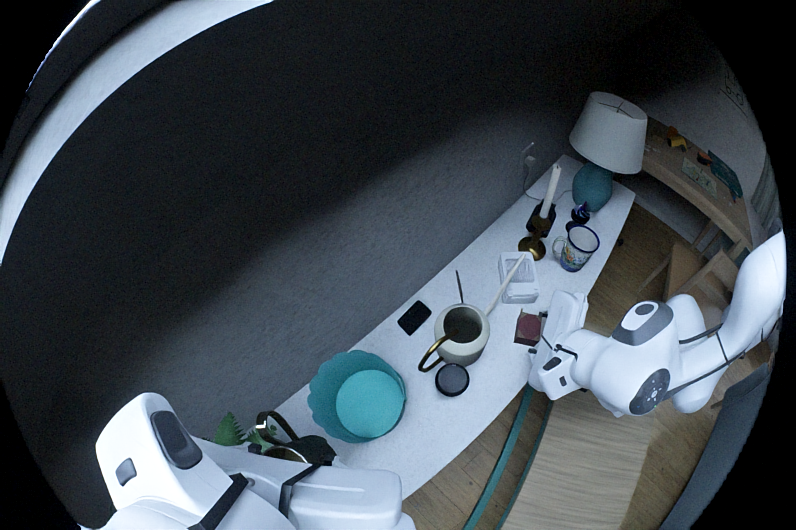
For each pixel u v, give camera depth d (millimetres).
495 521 766
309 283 454
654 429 740
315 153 320
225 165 221
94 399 235
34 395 104
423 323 651
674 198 1199
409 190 483
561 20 318
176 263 270
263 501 86
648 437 431
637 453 420
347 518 109
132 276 225
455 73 367
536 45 411
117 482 54
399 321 648
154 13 76
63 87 54
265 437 192
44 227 77
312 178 341
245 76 143
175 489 58
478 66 386
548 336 443
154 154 137
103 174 107
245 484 86
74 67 52
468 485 899
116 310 230
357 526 107
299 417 567
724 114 452
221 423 388
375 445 504
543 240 712
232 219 296
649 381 194
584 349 316
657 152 821
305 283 448
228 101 153
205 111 145
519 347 562
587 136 538
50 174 63
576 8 276
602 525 333
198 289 311
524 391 995
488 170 629
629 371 223
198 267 296
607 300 1215
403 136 396
